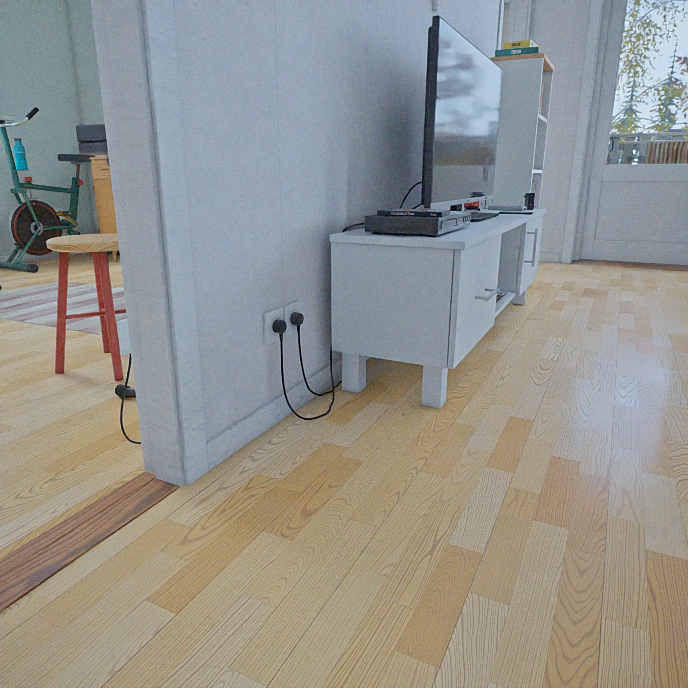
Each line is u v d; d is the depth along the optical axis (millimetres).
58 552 994
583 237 4410
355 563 972
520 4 3919
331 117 1598
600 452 1365
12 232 3946
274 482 1229
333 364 1796
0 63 4027
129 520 1087
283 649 795
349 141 1719
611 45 4002
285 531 1060
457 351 1548
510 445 1400
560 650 794
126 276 1137
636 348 2192
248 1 1204
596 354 2117
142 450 1270
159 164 1023
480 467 1294
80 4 4361
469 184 2168
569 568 961
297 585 920
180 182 1073
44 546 1010
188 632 825
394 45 1931
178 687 736
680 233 4115
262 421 1453
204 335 1216
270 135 1340
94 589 910
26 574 939
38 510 1125
